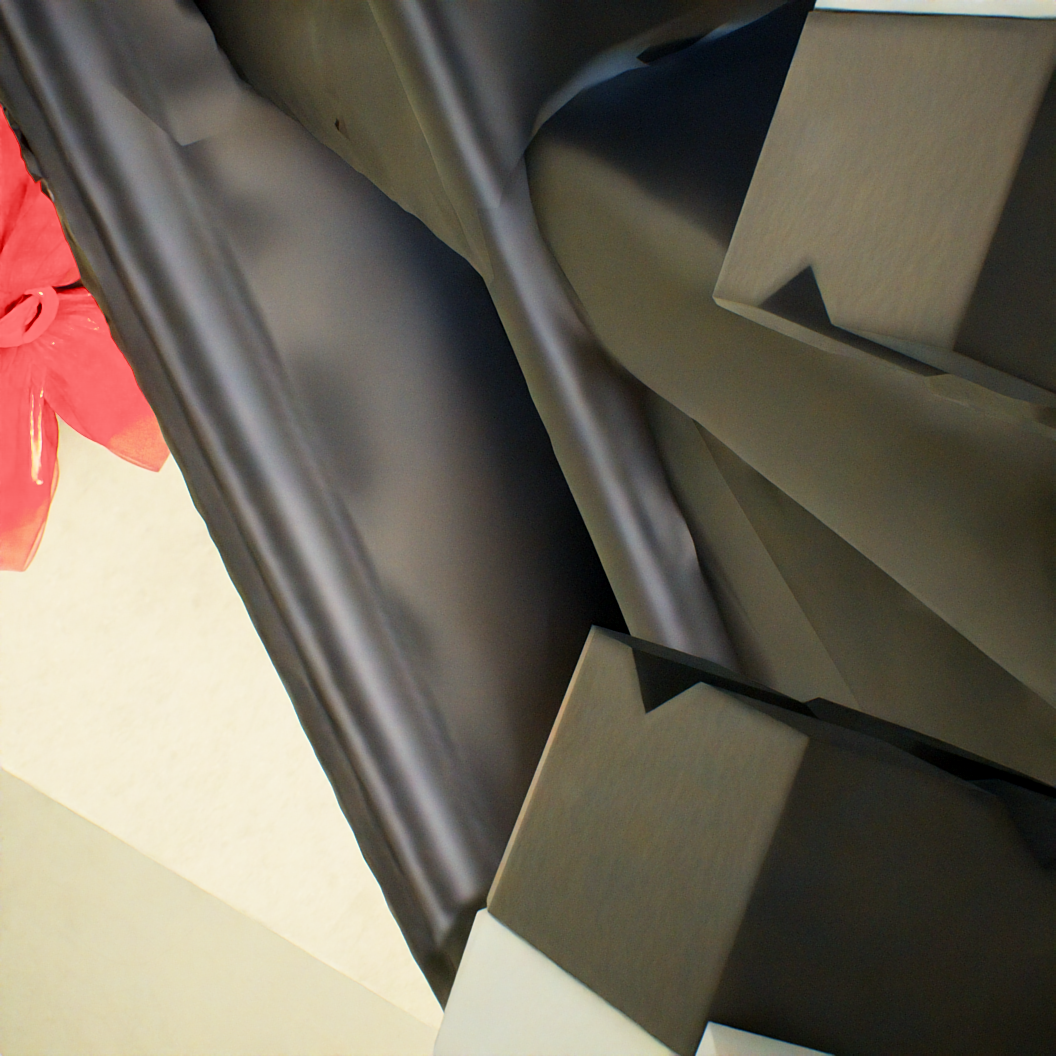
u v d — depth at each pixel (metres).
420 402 0.267
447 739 0.279
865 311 0.083
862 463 0.121
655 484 0.169
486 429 0.270
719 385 0.139
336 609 0.273
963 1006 0.082
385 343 0.265
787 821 0.079
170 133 0.254
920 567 0.120
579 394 0.168
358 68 0.194
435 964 0.295
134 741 0.695
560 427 0.172
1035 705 0.122
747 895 0.079
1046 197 0.079
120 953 1.450
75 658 0.665
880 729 0.095
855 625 0.143
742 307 0.091
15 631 0.647
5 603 0.640
